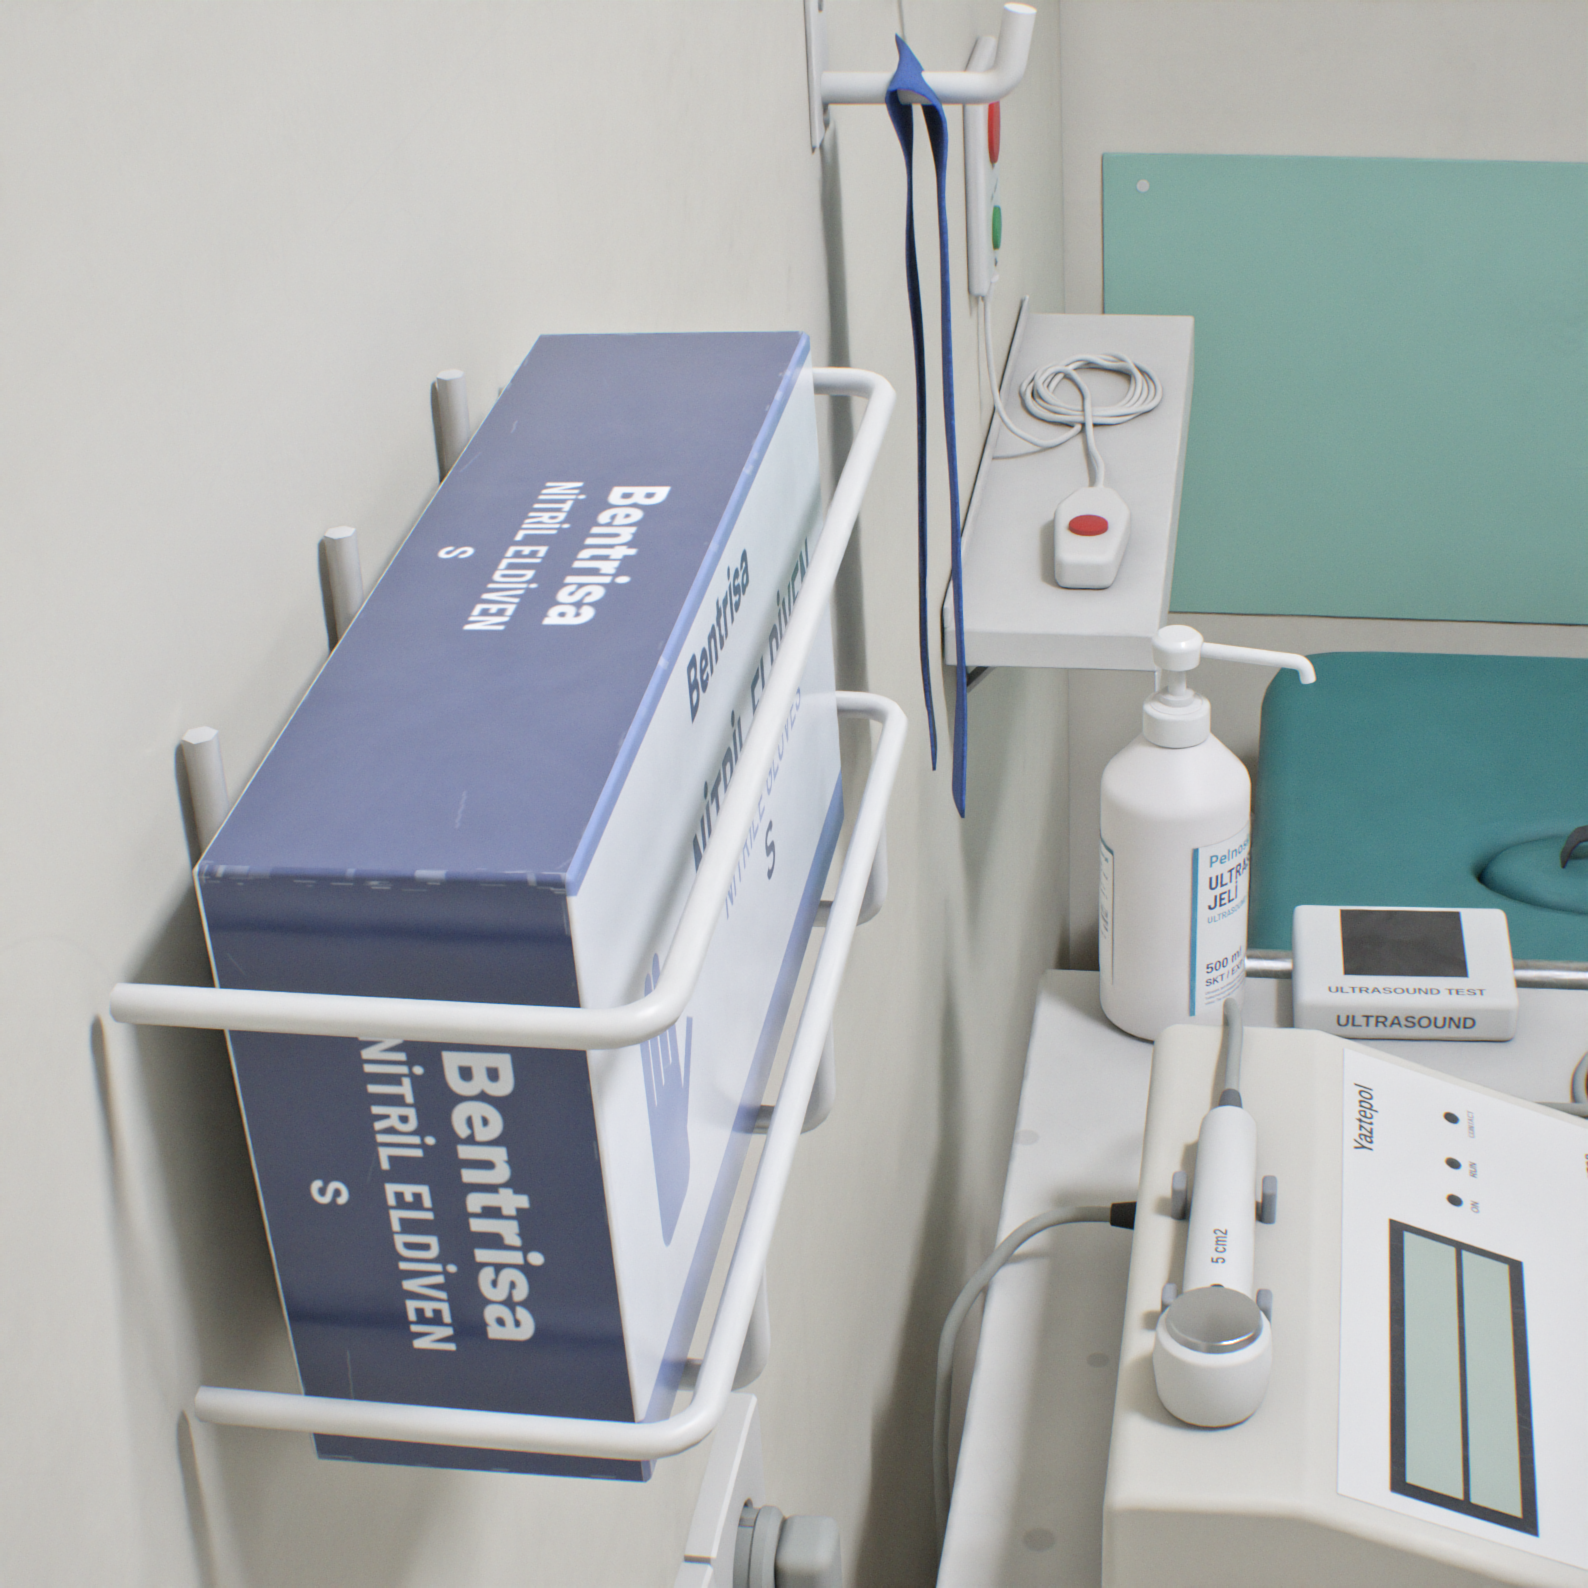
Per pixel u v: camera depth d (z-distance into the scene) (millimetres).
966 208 1561
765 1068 589
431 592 523
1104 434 1717
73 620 430
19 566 410
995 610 1521
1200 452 2289
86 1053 440
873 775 649
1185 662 1370
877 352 1251
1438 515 2281
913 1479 1534
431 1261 474
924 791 1467
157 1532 473
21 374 408
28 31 403
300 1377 492
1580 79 2096
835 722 667
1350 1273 1115
